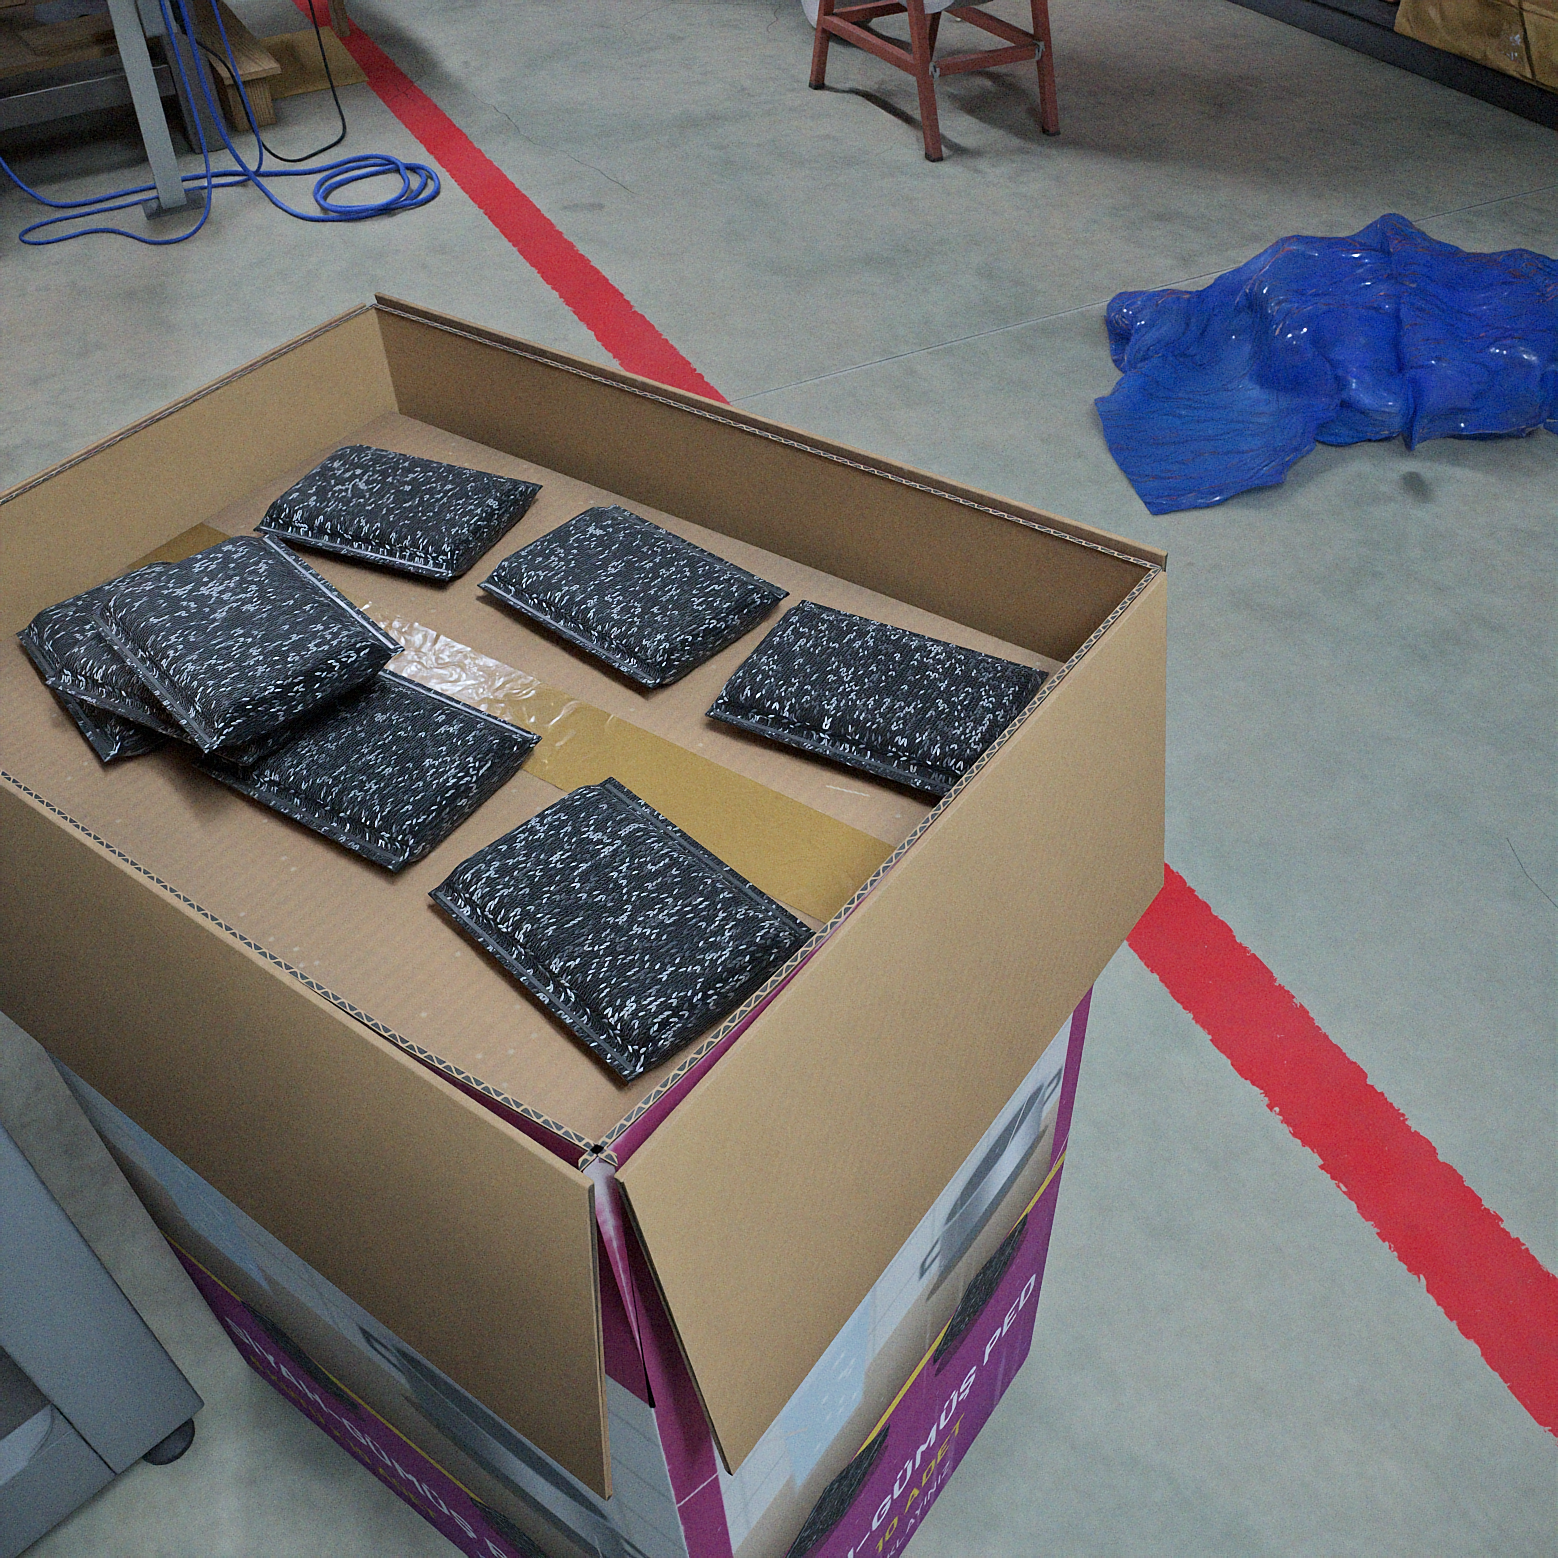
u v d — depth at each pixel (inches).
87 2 127.19
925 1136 22.45
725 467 29.01
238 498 31.87
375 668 23.59
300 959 21.71
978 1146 28.86
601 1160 16.45
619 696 25.84
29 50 117.40
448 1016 20.82
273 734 23.46
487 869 21.77
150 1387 39.94
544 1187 16.54
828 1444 28.49
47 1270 35.15
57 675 24.90
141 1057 23.10
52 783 24.82
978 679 24.48
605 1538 27.14
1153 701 25.06
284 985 18.27
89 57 116.47
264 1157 21.78
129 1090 24.33
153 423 29.42
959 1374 36.09
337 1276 22.36
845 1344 26.62
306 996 18.05
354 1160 19.63
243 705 22.36
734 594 26.52
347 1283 22.23
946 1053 22.21
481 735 23.98
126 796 24.50
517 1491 29.64
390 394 34.25
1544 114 114.35
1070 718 22.43
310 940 21.98
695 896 21.19
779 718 24.33
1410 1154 47.83
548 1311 18.14
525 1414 20.35
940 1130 22.85
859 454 26.85
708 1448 22.64
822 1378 26.27
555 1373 18.97
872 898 19.04
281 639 23.45
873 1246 22.06
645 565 27.31
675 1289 17.74
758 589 26.69
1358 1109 49.19
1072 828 23.72
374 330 33.12
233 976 19.15
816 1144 19.63
